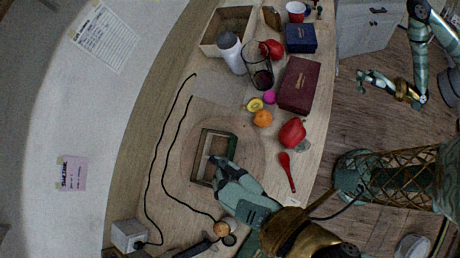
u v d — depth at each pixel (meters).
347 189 0.129
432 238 0.407
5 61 0.121
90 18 0.308
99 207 0.472
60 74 0.289
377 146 0.969
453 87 0.484
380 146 0.958
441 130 0.661
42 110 0.261
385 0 0.551
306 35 0.520
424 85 0.193
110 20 0.367
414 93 0.225
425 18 0.106
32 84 0.218
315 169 0.471
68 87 0.322
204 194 0.541
